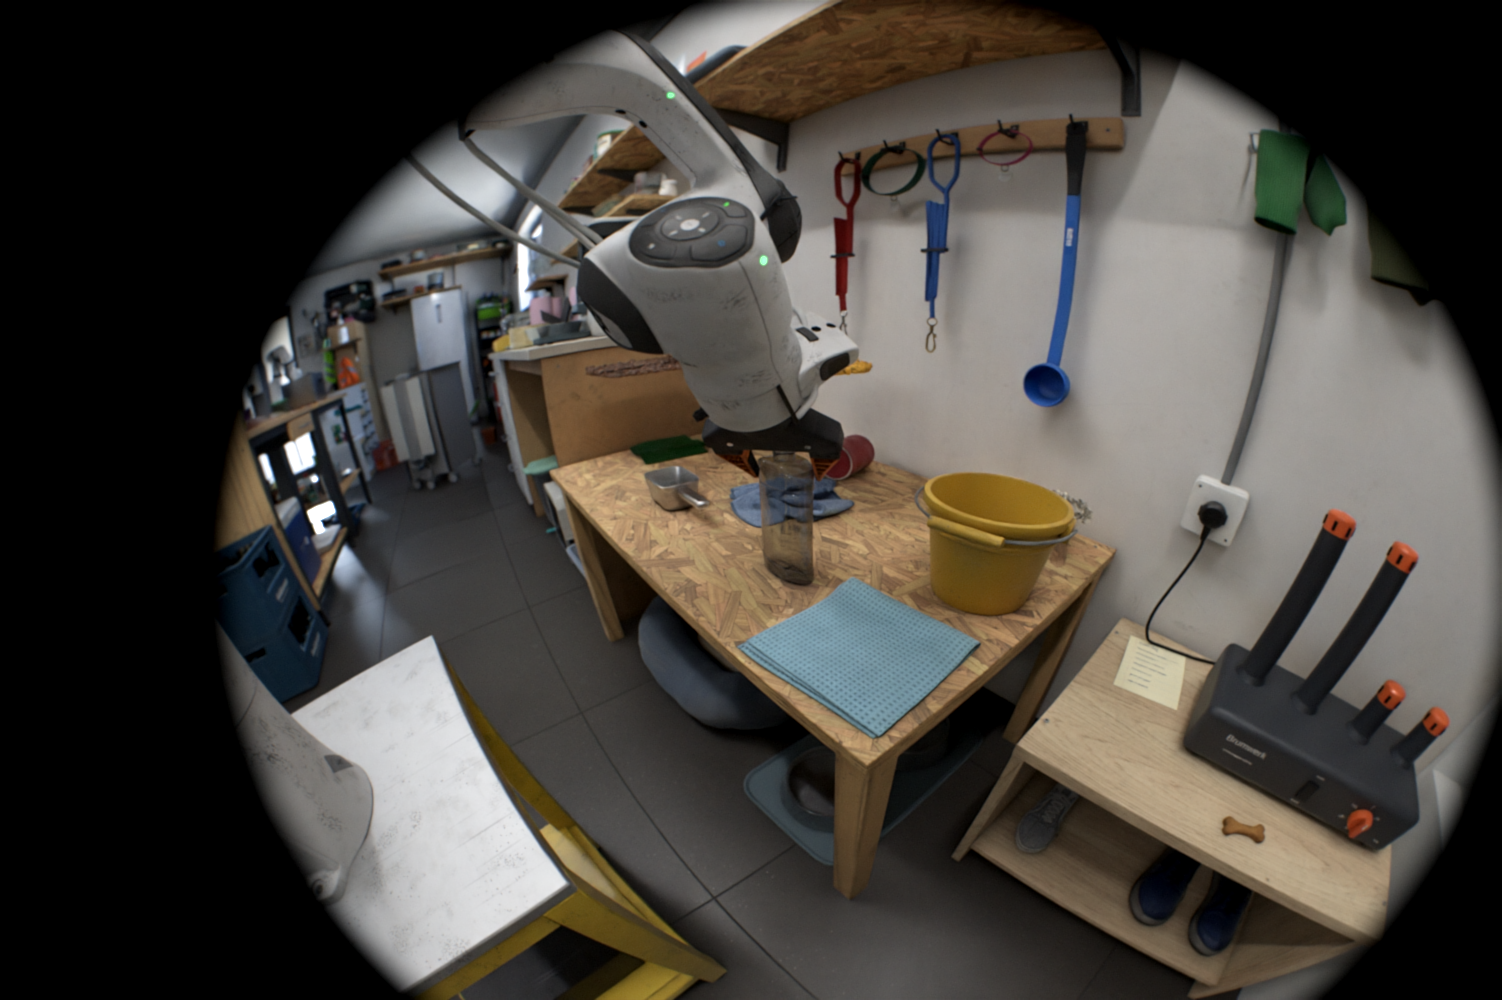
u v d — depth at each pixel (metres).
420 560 1.542
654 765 0.902
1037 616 0.548
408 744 0.268
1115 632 0.711
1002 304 0.681
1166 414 0.581
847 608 0.531
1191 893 0.572
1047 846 0.701
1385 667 0.423
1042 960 0.565
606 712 1.013
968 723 1.063
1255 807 0.401
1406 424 0.316
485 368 3.996
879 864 0.750
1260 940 0.401
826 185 0.775
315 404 1.218
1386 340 0.292
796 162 0.787
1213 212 0.377
